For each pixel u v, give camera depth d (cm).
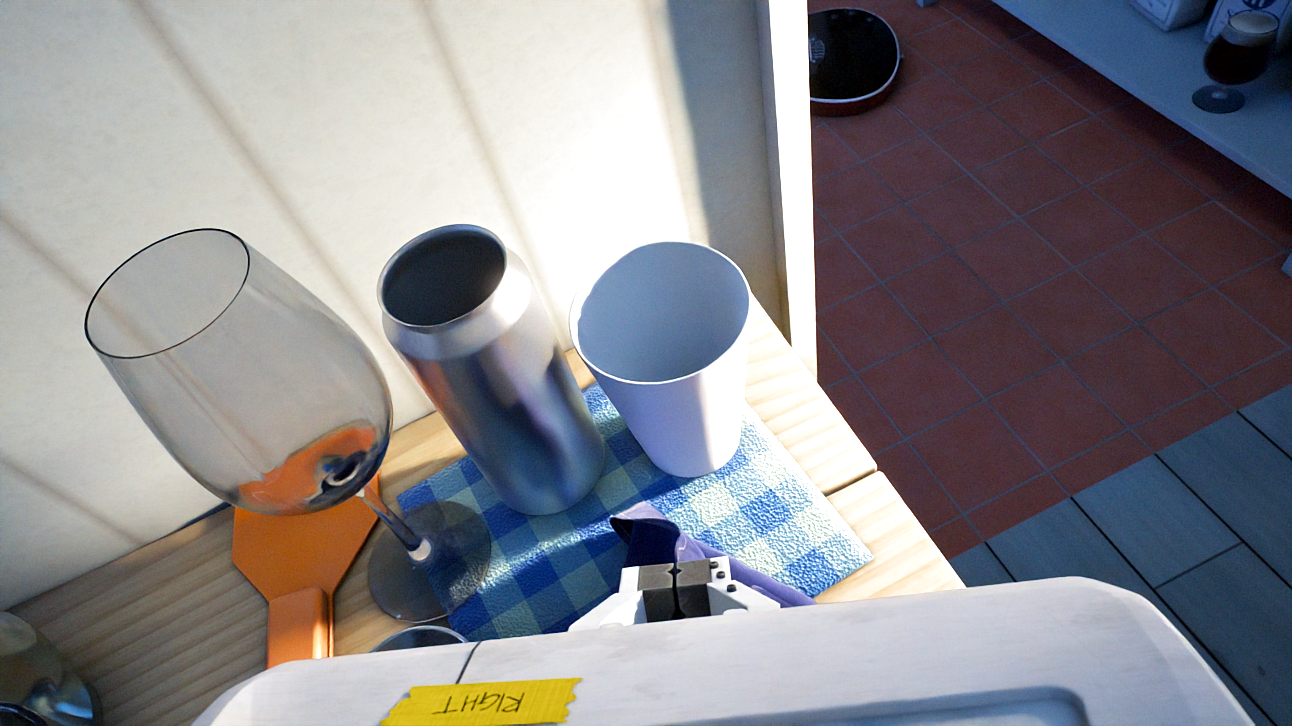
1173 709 13.6
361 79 35.3
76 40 30.1
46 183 33.1
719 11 40.1
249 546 47.8
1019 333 141.4
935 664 15.7
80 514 46.3
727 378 37.7
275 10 32.0
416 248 35.8
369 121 36.8
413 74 36.1
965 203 160.7
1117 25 162.3
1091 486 123.6
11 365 38.2
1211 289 139.9
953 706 14.8
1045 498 123.8
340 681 17.9
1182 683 14.2
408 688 17.3
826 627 17.3
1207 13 159.6
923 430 133.9
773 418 47.1
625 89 41.1
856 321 148.8
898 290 151.3
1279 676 105.2
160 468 46.3
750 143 47.1
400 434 51.1
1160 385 131.2
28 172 32.6
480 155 40.4
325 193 38.4
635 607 21.6
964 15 195.3
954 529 123.5
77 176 33.4
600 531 44.7
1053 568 117.6
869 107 180.5
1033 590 17.6
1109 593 17.1
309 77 34.4
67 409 41.1
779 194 49.3
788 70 42.5
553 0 36.3
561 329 51.7
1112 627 16.0
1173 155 158.7
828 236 161.9
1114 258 147.0
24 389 39.3
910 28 196.0
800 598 39.8
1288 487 118.6
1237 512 117.8
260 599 46.1
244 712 17.1
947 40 190.9
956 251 154.2
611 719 15.4
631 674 16.7
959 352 141.3
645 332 44.4
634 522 43.5
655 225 48.6
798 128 45.7
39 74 30.4
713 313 42.8
